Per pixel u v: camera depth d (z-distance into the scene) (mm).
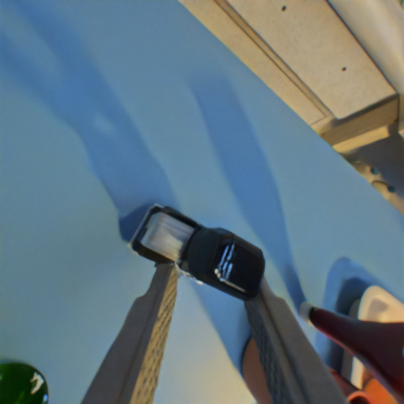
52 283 156
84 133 188
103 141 194
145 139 214
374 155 1018
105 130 197
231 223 242
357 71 301
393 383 149
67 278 160
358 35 258
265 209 271
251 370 194
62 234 165
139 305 70
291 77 364
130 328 61
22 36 181
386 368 156
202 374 192
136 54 230
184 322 194
